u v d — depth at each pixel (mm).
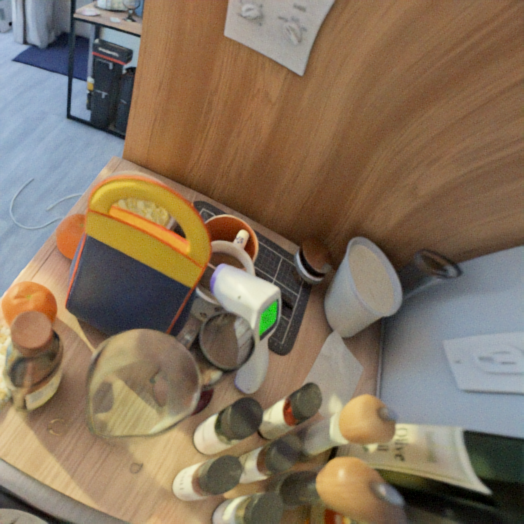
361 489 238
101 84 1947
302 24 321
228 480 299
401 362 408
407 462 278
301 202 526
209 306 453
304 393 342
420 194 366
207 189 626
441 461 262
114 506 379
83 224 532
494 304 350
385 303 402
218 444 361
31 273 549
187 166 617
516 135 306
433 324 388
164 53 492
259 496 283
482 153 320
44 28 2570
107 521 366
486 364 325
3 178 1940
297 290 532
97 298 451
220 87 482
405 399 377
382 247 452
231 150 547
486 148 317
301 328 499
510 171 323
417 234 399
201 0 391
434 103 308
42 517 509
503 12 269
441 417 338
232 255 471
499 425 308
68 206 1845
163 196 319
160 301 408
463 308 369
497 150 316
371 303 403
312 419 417
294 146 470
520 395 308
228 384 459
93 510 375
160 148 622
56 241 546
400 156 352
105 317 459
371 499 234
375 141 362
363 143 376
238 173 568
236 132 519
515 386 308
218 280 409
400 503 225
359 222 463
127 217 384
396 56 298
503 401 313
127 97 1952
